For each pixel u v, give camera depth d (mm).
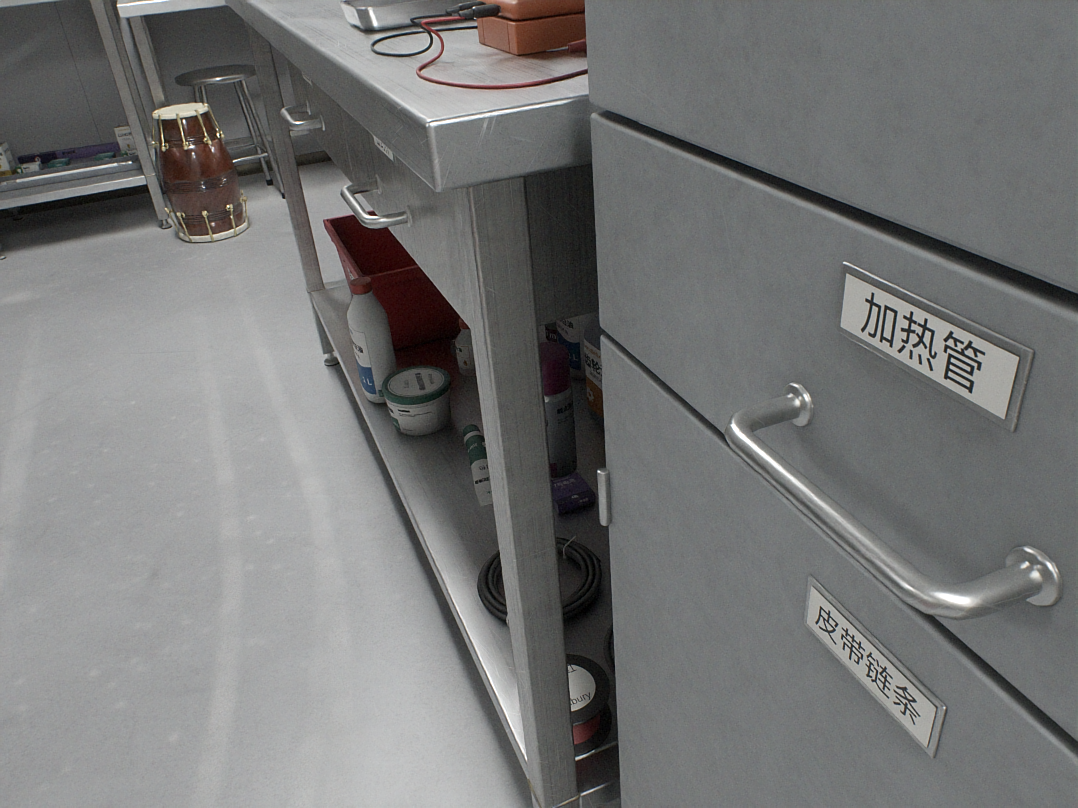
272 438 1814
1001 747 279
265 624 1337
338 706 1188
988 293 237
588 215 586
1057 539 237
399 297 1617
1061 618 243
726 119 333
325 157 3822
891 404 287
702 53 337
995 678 277
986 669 281
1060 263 214
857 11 256
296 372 2068
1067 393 222
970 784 299
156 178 3049
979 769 292
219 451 1787
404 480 1296
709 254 371
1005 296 232
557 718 756
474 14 610
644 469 502
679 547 484
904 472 289
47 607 1412
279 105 1771
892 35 246
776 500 372
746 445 309
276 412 1908
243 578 1435
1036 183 215
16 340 2370
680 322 413
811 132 289
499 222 521
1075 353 217
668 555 502
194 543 1527
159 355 2212
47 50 3272
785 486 290
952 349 253
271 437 1818
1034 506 242
